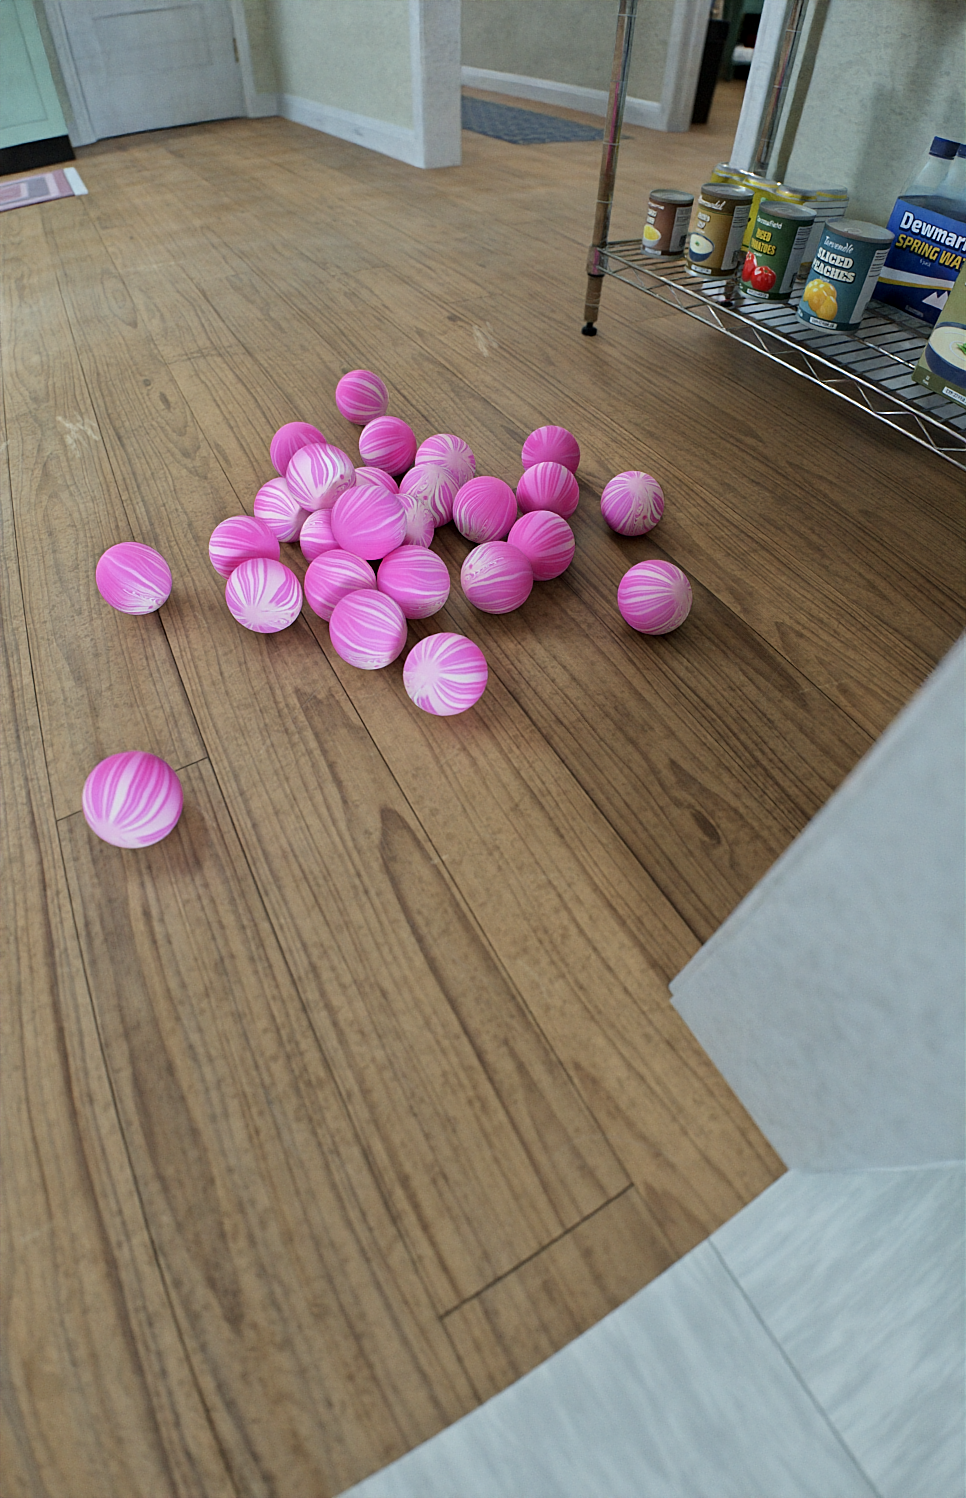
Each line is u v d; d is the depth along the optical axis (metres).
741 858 0.487
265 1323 0.311
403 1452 0.279
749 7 3.955
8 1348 0.291
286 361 0.992
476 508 0.657
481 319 1.108
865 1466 0.273
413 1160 0.363
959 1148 0.225
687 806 0.514
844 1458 0.276
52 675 0.582
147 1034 0.399
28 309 1.168
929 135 0.793
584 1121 0.378
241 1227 0.338
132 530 0.718
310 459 0.608
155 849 0.478
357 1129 0.372
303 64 2.329
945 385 0.673
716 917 0.458
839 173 0.924
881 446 0.880
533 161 2.011
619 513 0.682
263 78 2.610
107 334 1.073
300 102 2.478
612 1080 0.392
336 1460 0.276
